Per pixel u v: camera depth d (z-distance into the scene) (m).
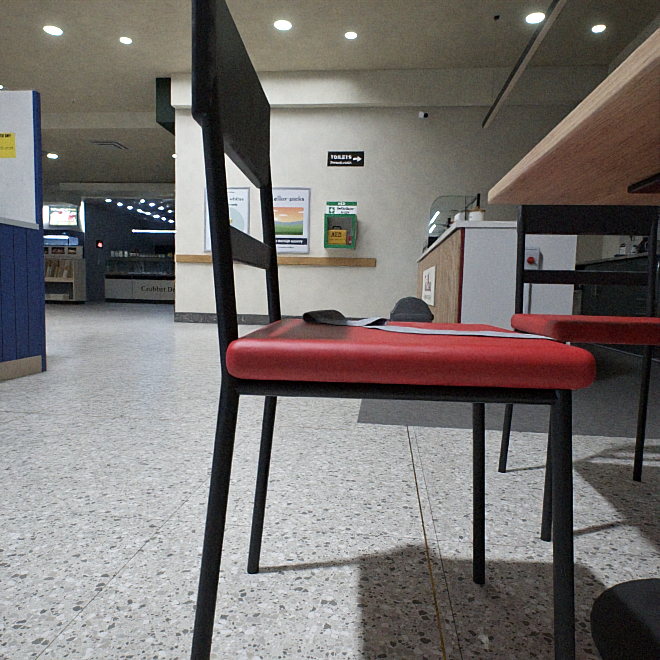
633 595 0.888
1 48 6.396
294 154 7.030
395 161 6.898
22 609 0.833
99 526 1.122
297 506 1.249
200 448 1.675
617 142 0.613
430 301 4.343
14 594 0.872
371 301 7.078
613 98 0.480
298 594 0.891
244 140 0.677
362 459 1.607
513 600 0.890
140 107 8.364
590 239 6.721
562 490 0.544
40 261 2.981
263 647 0.758
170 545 1.047
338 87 6.764
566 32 5.641
